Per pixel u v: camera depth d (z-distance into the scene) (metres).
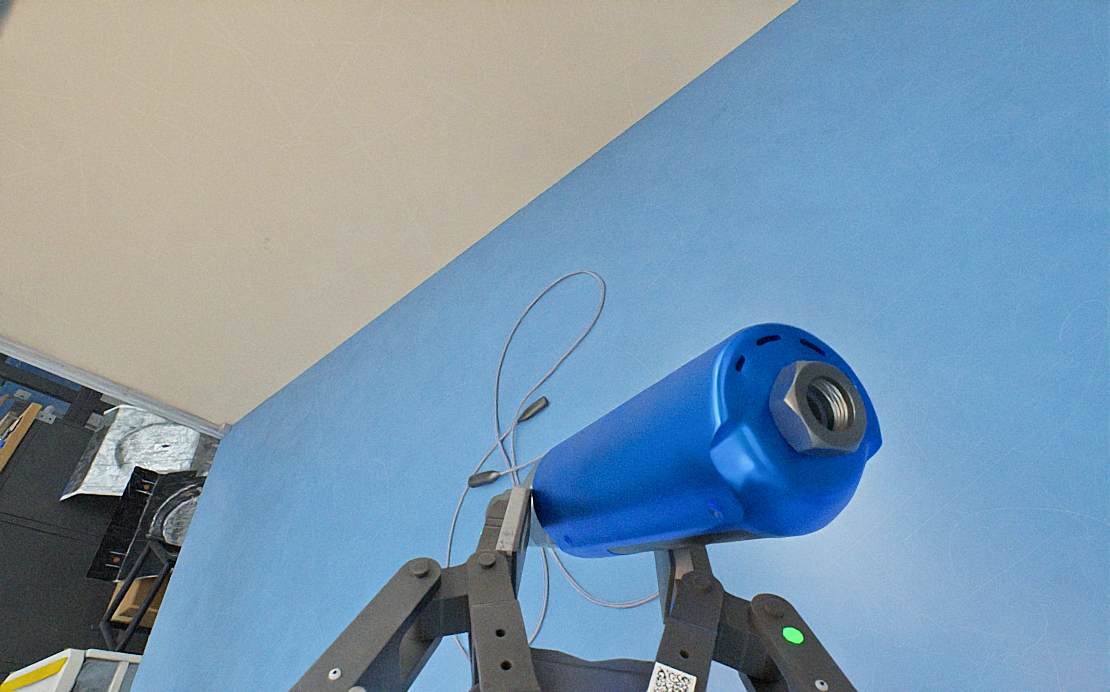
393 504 0.687
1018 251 0.382
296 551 0.774
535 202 0.850
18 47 0.643
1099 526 0.290
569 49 0.704
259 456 1.021
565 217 0.774
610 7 0.673
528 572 0.505
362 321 1.012
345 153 0.776
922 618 0.316
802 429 0.102
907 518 0.344
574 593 0.465
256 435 1.082
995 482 0.326
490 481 0.586
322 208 0.835
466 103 0.741
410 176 0.811
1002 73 0.459
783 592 0.367
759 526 0.109
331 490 0.798
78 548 2.666
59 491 2.735
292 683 0.635
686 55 0.723
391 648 0.135
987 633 0.296
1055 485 0.309
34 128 0.711
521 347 0.685
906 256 0.431
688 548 0.171
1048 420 0.325
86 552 2.682
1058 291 0.355
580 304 0.655
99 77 0.675
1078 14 0.443
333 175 0.798
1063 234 0.370
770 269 0.507
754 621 0.146
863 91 0.545
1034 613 0.289
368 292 0.963
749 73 0.676
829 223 0.492
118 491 2.778
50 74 0.667
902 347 0.398
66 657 1.022
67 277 0.881
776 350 0.116
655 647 0.401
